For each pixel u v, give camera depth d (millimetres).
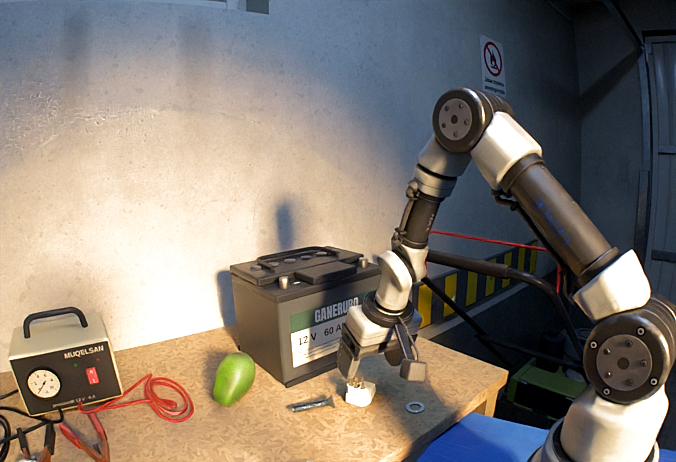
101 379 533
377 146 1131
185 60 767
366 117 1094
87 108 658
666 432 1187
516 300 1837
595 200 2249
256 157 904
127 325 756
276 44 894
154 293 789
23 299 612
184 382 639
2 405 474
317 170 1014
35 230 621
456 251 1437
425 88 1235
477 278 1522
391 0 1104
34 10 547
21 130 581
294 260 752
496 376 626
